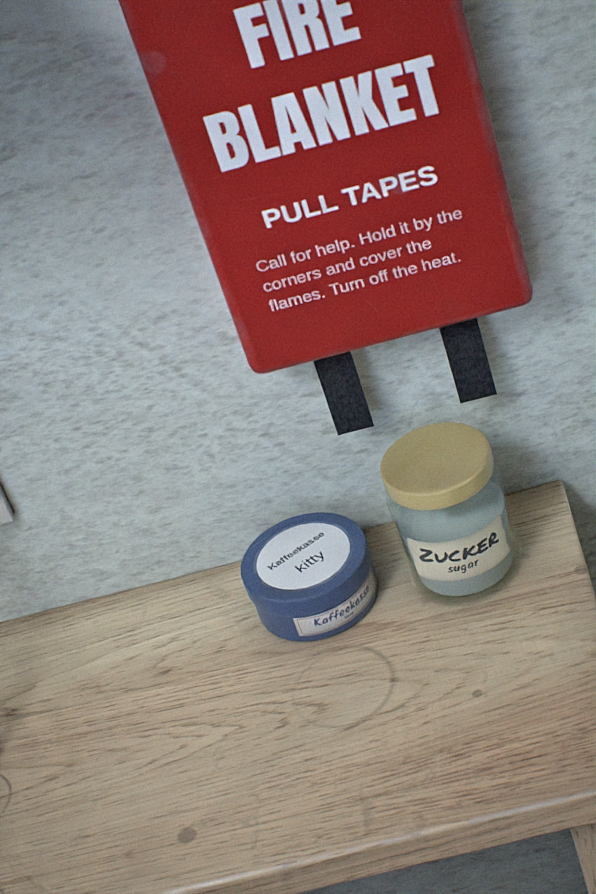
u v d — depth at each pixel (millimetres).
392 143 1122
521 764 1142
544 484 1332
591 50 1143
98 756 1238
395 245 1163
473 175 1139
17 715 1287
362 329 1197
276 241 1155
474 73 1101
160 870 1150
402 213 1150
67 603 1365
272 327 1191
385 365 1266
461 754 1161
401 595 1282
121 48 1118
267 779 1185
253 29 1072
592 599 1234
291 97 1099
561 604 1237
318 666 1251
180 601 1335
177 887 1137
